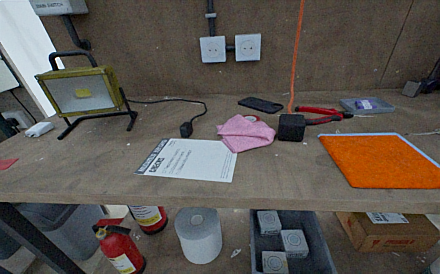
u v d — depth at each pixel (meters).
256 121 0.551
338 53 0.704
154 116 0.673
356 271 0.853
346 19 0.644
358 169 0.385
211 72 0.779
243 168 0.421
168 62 0.770
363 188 0.355
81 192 0.390
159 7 0.666
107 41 0.743
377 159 0.406
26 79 1.246
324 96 0.730
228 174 0.406
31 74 1.224
